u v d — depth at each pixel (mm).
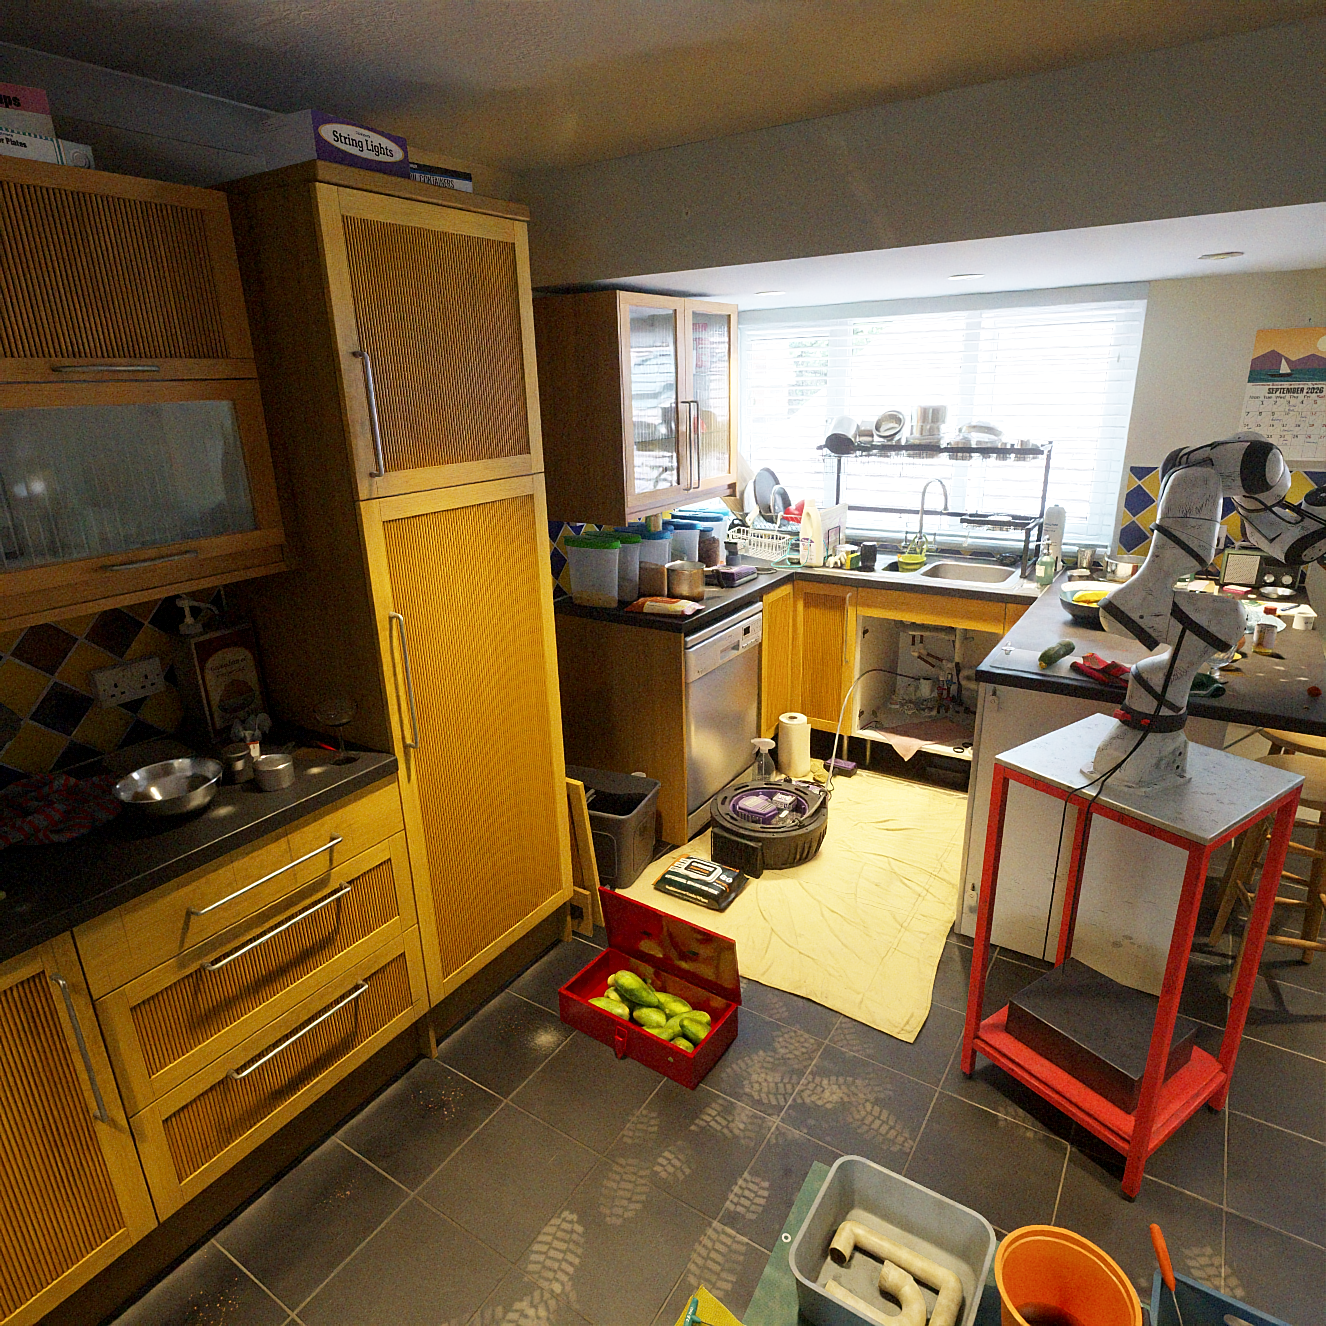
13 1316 1450
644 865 3103
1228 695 2174
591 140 2337
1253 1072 2156
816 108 2112
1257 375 3106
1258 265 2795
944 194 2073
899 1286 1630
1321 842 2526
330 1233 1813
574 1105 2115
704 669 3137
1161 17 1618
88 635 1927
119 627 1979
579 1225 1815
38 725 1871
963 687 3967
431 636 2009
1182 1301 1497
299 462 1850
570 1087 2169
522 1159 1972
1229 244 2278
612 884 3007
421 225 1800
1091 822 2385
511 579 2213
